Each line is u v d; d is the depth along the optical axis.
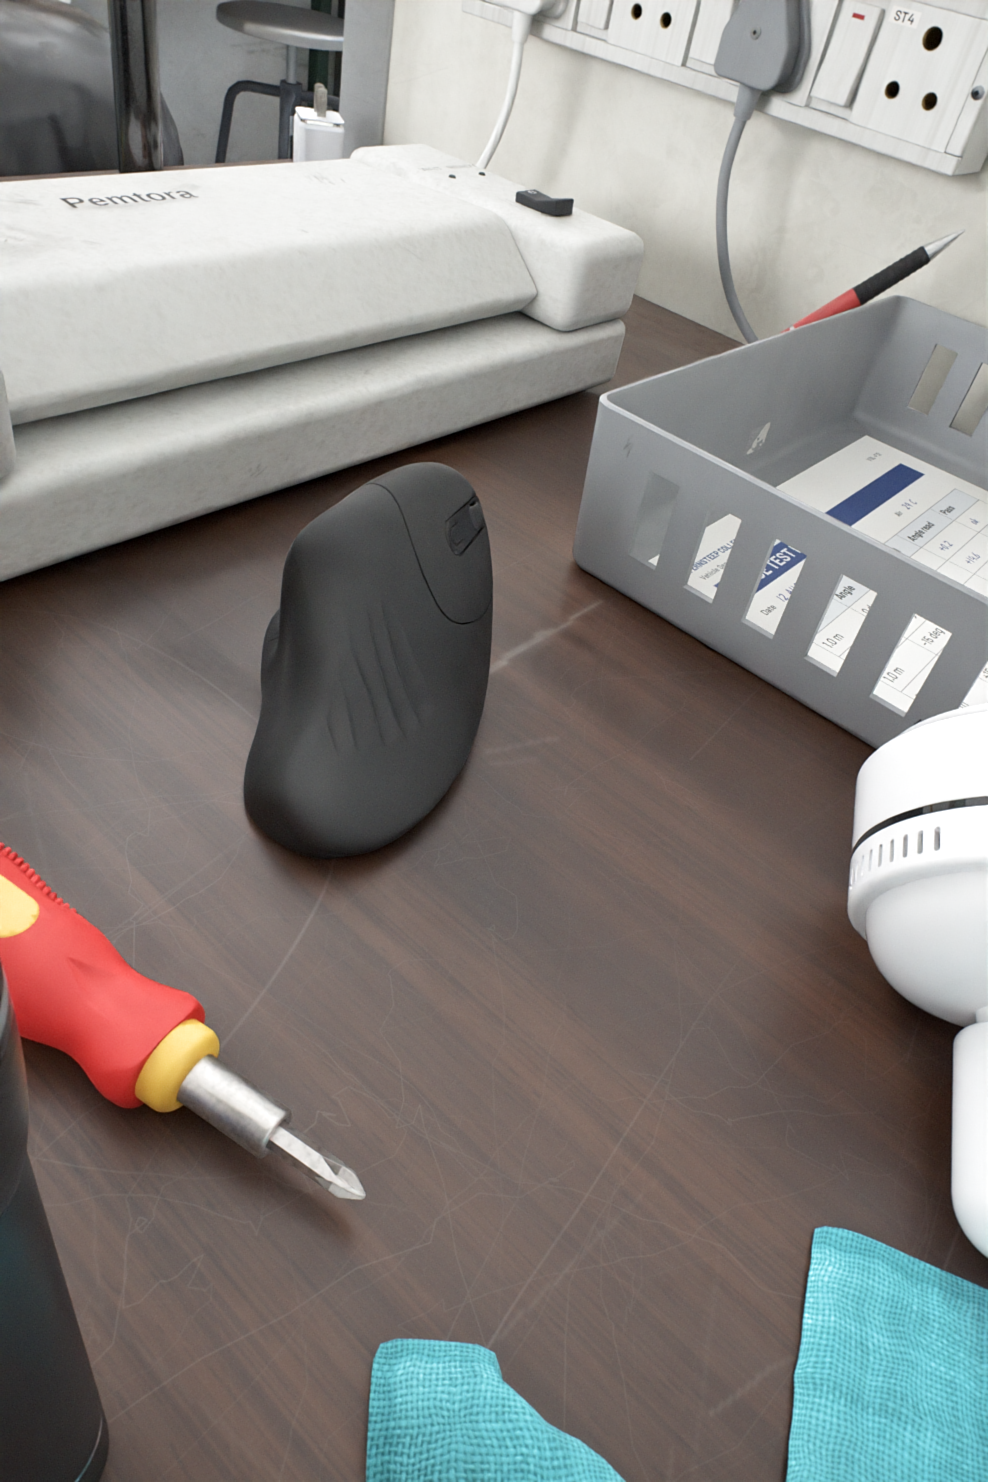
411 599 0.262
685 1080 0.223
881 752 0.234
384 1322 0.177
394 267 0.395
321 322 0.367
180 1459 0.157
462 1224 0.191
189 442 0.326
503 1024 0.225
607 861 0.267
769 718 0.327
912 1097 0.230
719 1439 0.172
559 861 0.264
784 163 0.550
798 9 0.472
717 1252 0.196
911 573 0.287
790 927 0.261
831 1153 0.216
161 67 2.500
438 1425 0.160
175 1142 0.193
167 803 0.256
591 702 0.317
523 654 0.329
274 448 0.353
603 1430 0.170
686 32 0.516
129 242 0.339
